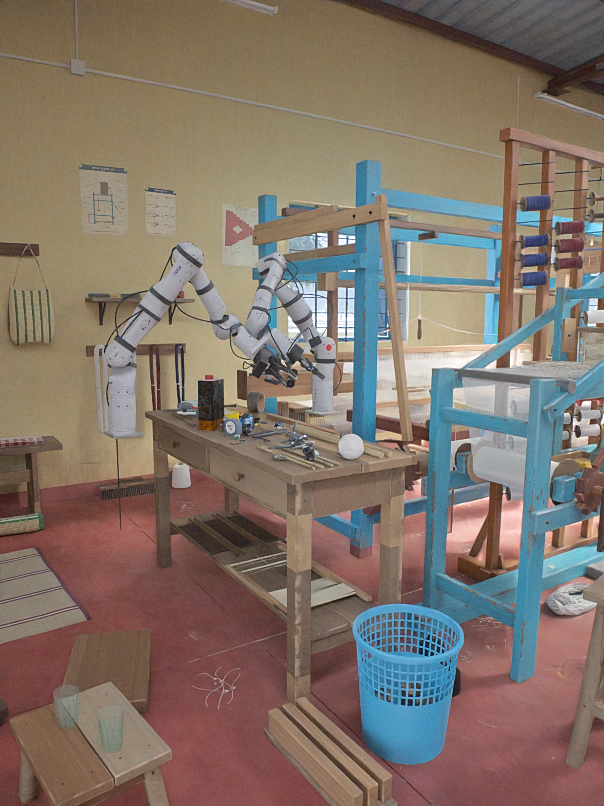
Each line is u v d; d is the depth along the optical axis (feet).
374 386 9.362
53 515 11.610
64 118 11.591
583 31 16.439
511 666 6.356
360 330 9.198
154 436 8.955
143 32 12.159
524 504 6.081
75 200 11.905
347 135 15.112
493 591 7.962
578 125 19.946
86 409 12.549
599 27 16.247
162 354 13.279
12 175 11.241
